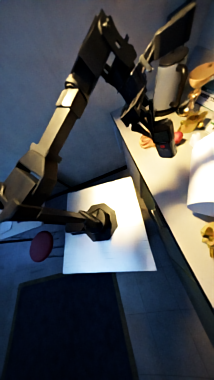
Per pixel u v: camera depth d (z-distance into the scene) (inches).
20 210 6.09
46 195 6.94
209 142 13.56
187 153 20.14
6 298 58.00
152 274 41.62
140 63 7.71
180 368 32.49
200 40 25.41
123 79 8.29
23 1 17.78
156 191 19.25
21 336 48.70
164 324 36.08
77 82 6.76
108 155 50.95
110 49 7.22
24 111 28.72
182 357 32.95
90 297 45.32
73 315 44.99
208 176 12.06
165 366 33.37
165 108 24.48
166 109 24.64
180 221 16.29
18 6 17.98
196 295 23.26
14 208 5.90
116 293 42.91
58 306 48.09
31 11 18.43
